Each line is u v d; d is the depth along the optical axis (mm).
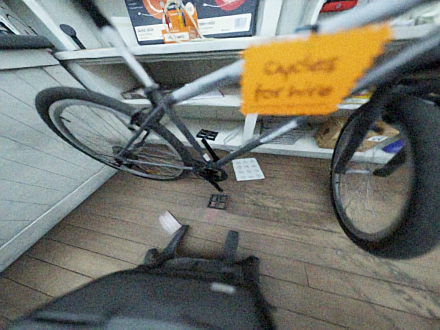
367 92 581
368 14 162
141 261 534
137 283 256
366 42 177
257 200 720
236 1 549
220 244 567
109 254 558
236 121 1310
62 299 211
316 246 545
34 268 533
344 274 475
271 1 476
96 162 812
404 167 851
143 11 641
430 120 214
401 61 190
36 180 583
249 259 517
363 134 330
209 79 263
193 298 218
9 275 519
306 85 235
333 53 193
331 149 899
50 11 659
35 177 579
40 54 524
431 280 453
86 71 644
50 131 598
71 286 486
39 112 459
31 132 545
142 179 880
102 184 863
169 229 619
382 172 410
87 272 515
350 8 562
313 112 275
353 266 491
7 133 491
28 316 175
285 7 612
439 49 175
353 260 504
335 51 190
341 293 440
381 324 388
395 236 244
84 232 633
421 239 210
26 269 532
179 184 832
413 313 401
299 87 240
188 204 721
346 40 179
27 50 493
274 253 533
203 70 939
